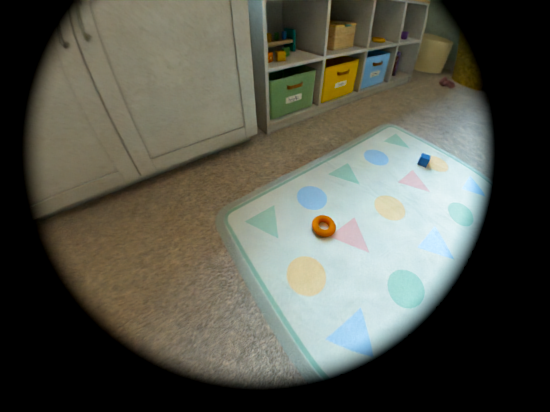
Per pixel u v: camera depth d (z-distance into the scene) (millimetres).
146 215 715
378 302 453
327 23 884
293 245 595
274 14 1099
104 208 745
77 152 588
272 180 814
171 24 550
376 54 1348
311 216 667
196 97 700
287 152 945
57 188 602
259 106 1027
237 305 485
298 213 679
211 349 409
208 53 644
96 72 509
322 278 516
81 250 604
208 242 626
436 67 1662
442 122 1066
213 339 426
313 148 956
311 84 1055
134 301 491
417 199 679
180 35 577
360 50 1075
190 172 880
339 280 507
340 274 519
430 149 882
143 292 511
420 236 573
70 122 538
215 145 834
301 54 1023
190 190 799
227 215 691
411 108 1204
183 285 527
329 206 692
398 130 1014
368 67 1217
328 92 1146
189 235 648
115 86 552
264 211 694
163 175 875
